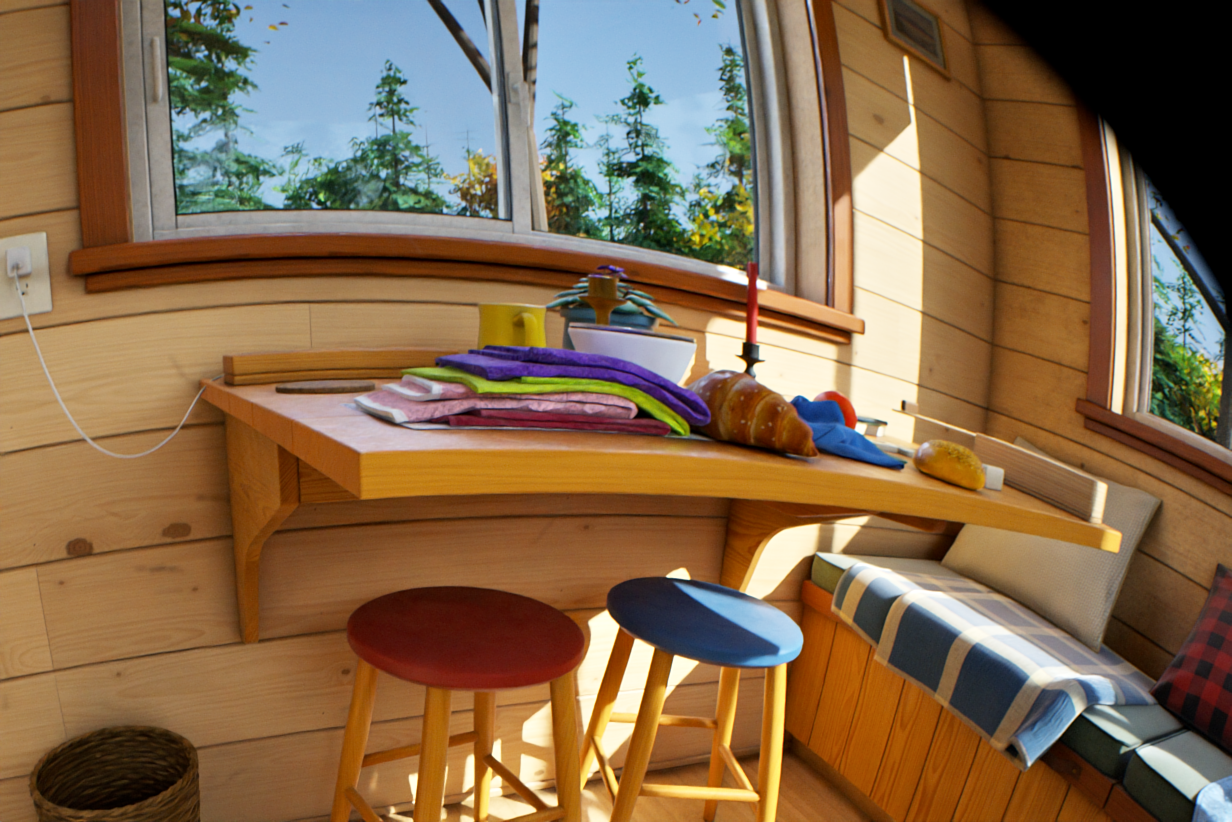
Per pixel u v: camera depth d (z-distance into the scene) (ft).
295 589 3.886
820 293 3.378
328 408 1.852
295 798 4.546
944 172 2.798
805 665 4.639
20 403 3.116
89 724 4.042
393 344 3.294
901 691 3.820
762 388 1.483
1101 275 2.274
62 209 2.672
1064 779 2.695
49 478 3.335
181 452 3.404
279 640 4.018
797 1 2.179
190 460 3.433
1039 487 1.867
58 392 3.129
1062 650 3.013
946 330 3.515
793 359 3.575
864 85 2.471
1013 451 1.923
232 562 3.746
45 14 2.070
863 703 4.160
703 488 1.401
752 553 3.957
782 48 2.550
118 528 3.537
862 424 2.486
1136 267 2.045
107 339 3.045
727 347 3.501
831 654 4.367
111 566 3.630
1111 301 2.303
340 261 2.991
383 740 4.460
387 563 3.903
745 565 4.044
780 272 3.533
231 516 3.601
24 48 2.157
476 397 1.531
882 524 4.302
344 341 3.251
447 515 3.818
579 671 4.473
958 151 2.679
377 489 1.301
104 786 4.125
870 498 1.475
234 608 3.876
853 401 3.766
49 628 3.725
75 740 3.916
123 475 3.405
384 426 1.532
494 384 1.480
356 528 3.773
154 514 3.538
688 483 1.390
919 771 3.768
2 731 3.955
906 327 3.494
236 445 3.127
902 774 3.914
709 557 4.220
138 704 4.043
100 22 2.119
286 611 3.939
